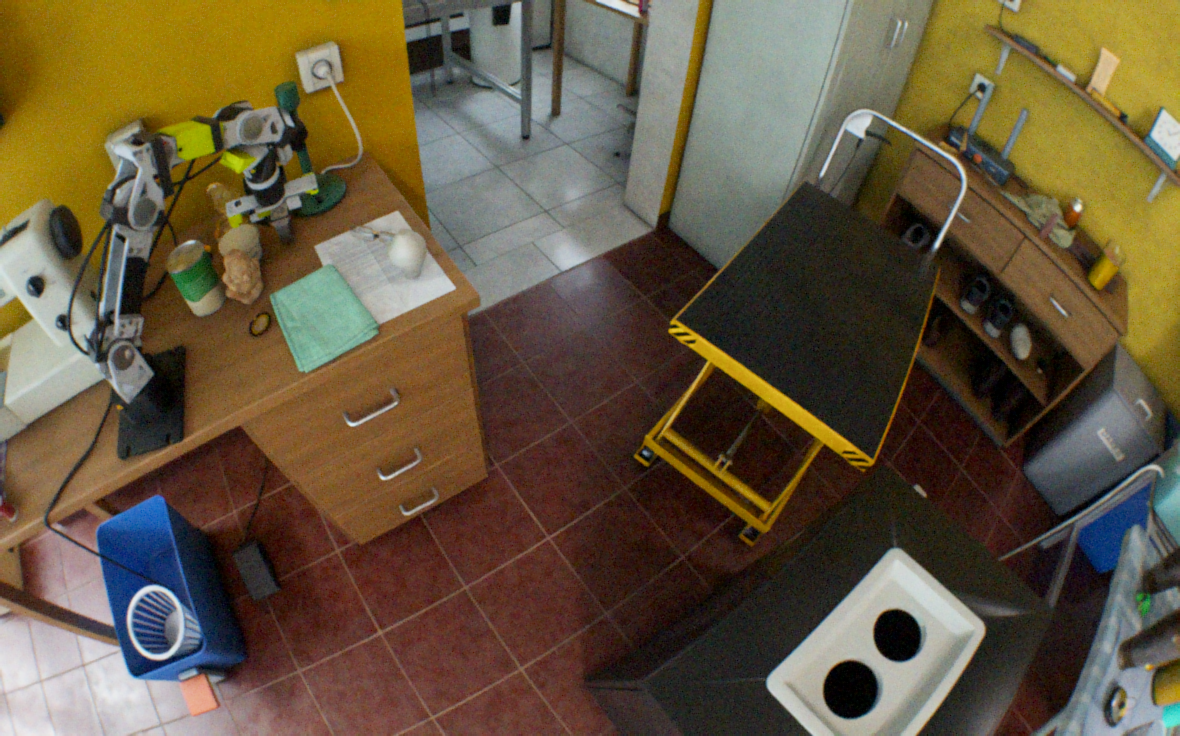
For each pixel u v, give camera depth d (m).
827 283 1.009
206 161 0.878
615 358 1.659
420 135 2.528
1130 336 0.972
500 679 1.035
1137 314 0.926
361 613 1.119
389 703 0.973
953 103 1.380
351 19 0.869
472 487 1.367
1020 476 1.310
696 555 1.246
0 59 0.435
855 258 1.068
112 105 0.664
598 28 2.896
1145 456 0.780
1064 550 0.924
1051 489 1.195
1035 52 0.906
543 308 1.785
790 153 1.408
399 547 1.244
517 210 2.126
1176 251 0.710
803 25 1.141
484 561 1.234
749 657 0.494
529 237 2.018
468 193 2.198
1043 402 1.161
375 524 1.147
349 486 0.966
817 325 0.931
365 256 0.839
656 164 1.884
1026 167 1.212
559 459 1.429
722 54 1.436
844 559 0.568
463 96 2.827
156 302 0.766
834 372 0.859
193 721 0.840
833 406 0.812
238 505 1.273
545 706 0.992
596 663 1.065
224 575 1.133
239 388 0.664
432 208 2.128
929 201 1.333
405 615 1.127
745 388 1.589
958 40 1.231
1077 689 0.257
